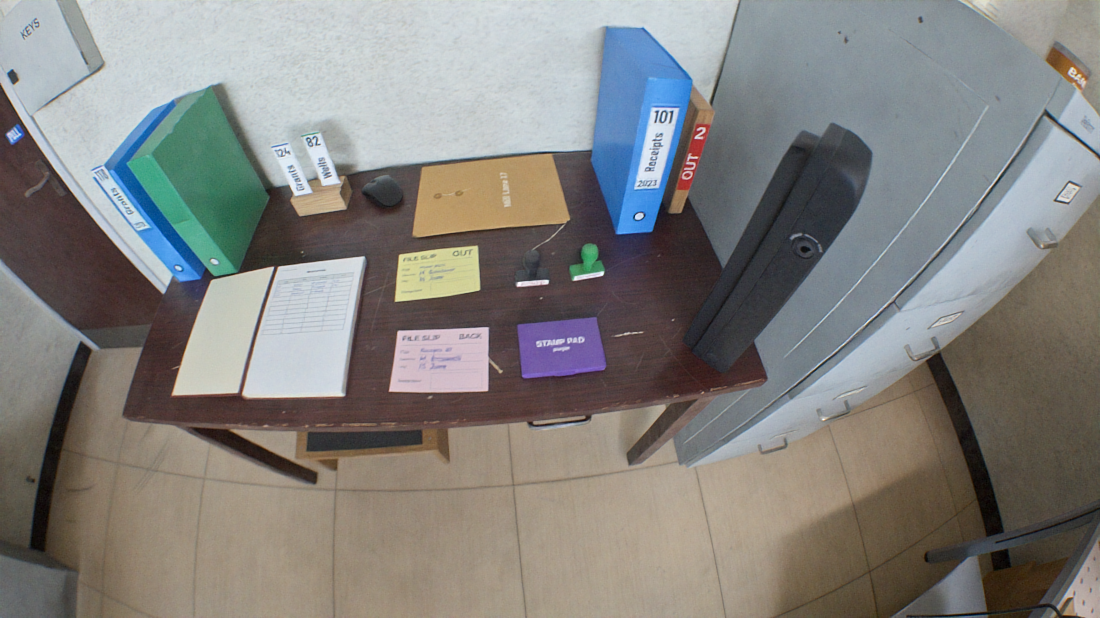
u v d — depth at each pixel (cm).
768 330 70.4
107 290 105.1
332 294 64.4
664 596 95.0
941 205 30.6
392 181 79.2
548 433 126.7
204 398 53.6
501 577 99.9
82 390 122.6
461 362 59.0
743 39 63.5
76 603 62.9
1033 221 25.6
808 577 92.5
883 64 34.2
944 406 121.3
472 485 116.5
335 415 53.6
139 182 50.0
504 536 107.3
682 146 66.9
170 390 53.8
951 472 103.5
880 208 40.4
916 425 118.4
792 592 90.5
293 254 72.2
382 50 65.9
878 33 33.2
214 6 49.3
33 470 80.8
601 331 62.3
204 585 86.6
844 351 49.8
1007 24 49.0
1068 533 42.1
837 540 98.1
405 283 67.6
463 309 64.7
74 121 53.6
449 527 108.4
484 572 100.6
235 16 52.4
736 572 97.1
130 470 105.5
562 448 123.7
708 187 89.2
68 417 111.9
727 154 78.4
